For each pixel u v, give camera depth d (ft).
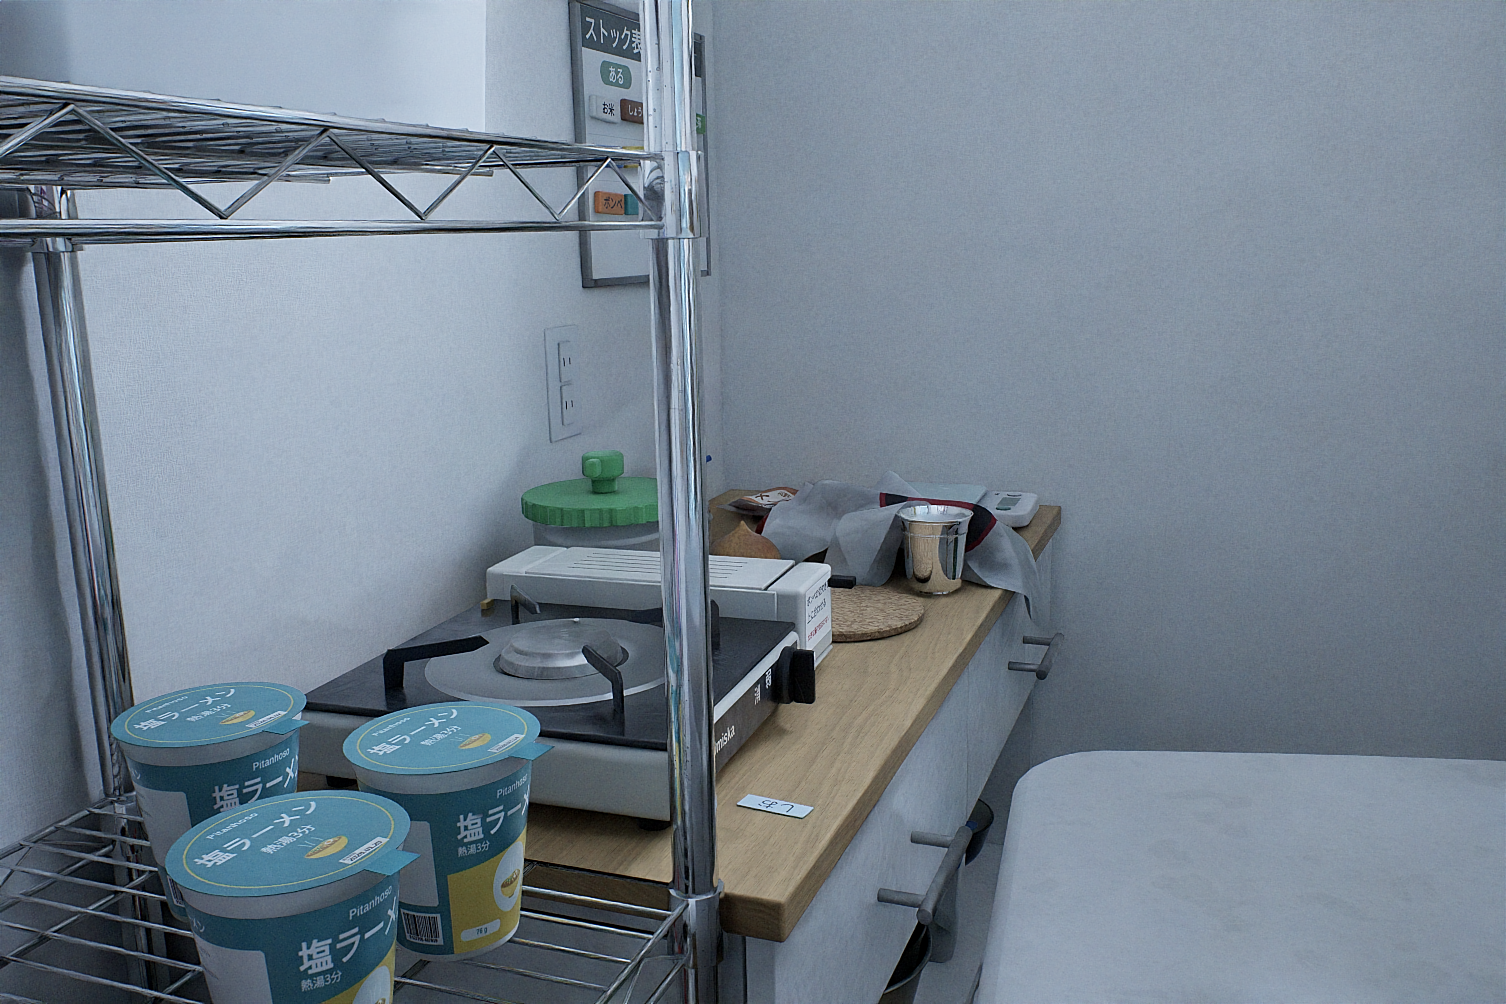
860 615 3.863
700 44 5.435
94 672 2.654
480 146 1.679
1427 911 1.439
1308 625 5.219
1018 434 5.484
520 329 4.266
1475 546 4.945
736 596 3.269
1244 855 1.576
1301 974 1.324
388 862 1.655
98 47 1.286
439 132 1.440
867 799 2.769
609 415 4.893
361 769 1.984
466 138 1.493
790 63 5.517
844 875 2.752
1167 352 5.204
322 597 3.414
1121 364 5.277
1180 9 4.940
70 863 2.712
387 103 1.722
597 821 2.613
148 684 2.882
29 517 2.577
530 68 4.239
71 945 2.725
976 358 5.484
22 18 1.233
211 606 3.046
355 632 3.549
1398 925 1.412
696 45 5.396
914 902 2.990
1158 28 4.981
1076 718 5.640
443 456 3.895
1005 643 4.521
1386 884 1.499
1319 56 4.805
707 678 2.179
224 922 1.609
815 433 5.809
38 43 1.241
